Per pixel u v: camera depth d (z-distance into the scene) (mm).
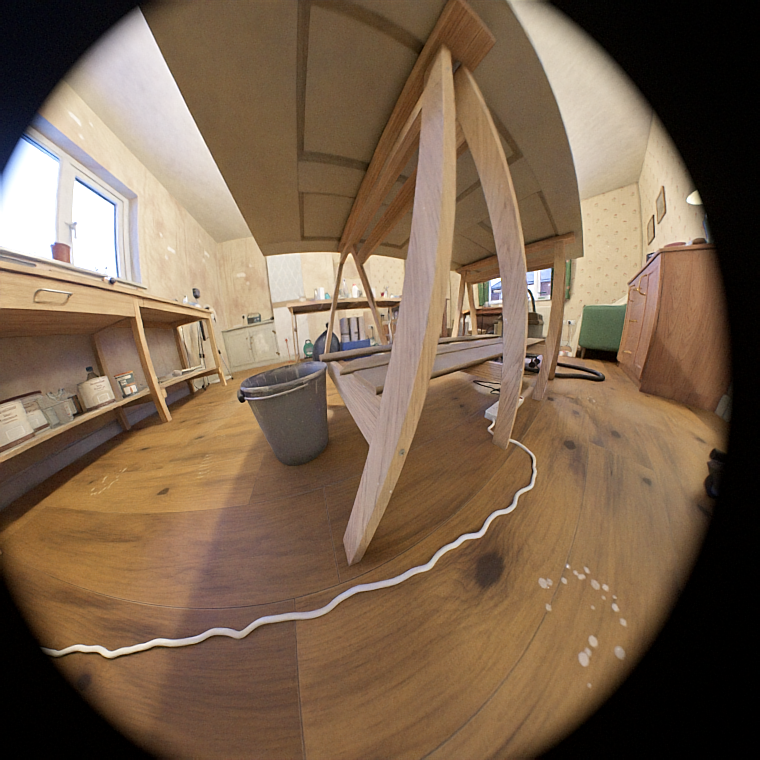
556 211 199
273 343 2607
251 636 77
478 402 551
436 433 436
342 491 304
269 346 2600
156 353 939
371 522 144
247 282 2407
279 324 2560
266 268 2458
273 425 325
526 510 157
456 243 596
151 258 786
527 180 167
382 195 327
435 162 79
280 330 2592
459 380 823
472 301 942
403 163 222
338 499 286
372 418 171
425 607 104
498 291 1718
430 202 91
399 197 277
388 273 3259
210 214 1373
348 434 506
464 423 449
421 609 103
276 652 68
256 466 383
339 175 271
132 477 255
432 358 110
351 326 1890
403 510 243
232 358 2414
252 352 2531
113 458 302
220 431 571
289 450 360
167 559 122
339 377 355
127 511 160
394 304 2251
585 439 193
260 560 169
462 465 303
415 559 162
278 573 155
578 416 270
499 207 130
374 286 3237
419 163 99
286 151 187
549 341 400
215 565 145
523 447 275
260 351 2565
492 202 134
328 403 768
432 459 346
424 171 93
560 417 308
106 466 251
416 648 68
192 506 236
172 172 621
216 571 137
